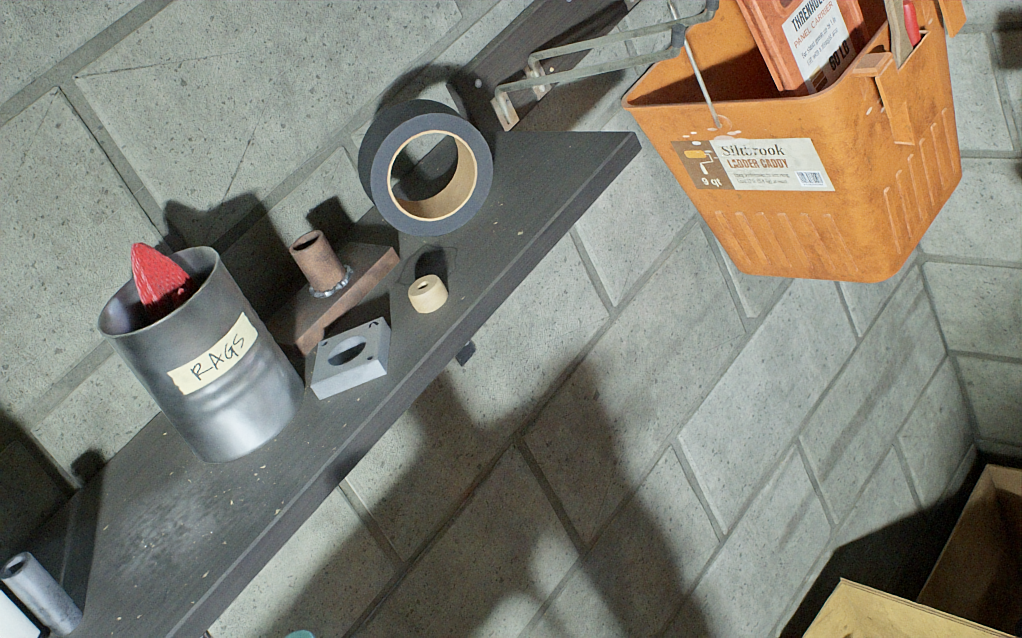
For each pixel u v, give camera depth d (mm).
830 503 1927
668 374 1620
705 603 1727
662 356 1607
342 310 1103
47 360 1045
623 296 1544
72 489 1077
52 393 1056
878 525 2036
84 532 1014
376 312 1087
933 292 2071
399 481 1323
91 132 1056
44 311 1039
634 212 1542
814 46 1374
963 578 2149
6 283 1015
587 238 1488
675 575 1673
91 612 923
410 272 1117
